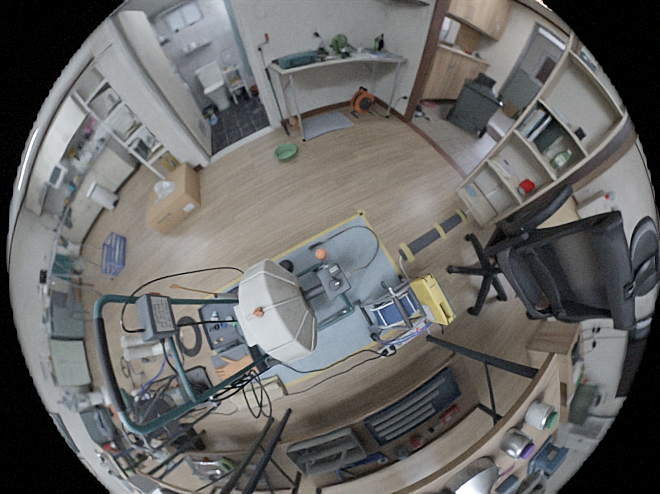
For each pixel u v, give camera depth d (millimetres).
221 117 1785
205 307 1018
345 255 1102
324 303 1019
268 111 1307
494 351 841
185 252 1155
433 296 484
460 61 968
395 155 1359
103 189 1176
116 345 865
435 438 483
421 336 932
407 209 1189
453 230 1131
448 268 1009
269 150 1432
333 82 1285
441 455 609
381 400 821
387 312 704
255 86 1932
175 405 527
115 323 944
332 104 1549
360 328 968
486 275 886
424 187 1248
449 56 912
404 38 740
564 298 337
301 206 1220
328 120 1535
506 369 318
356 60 816
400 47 849
